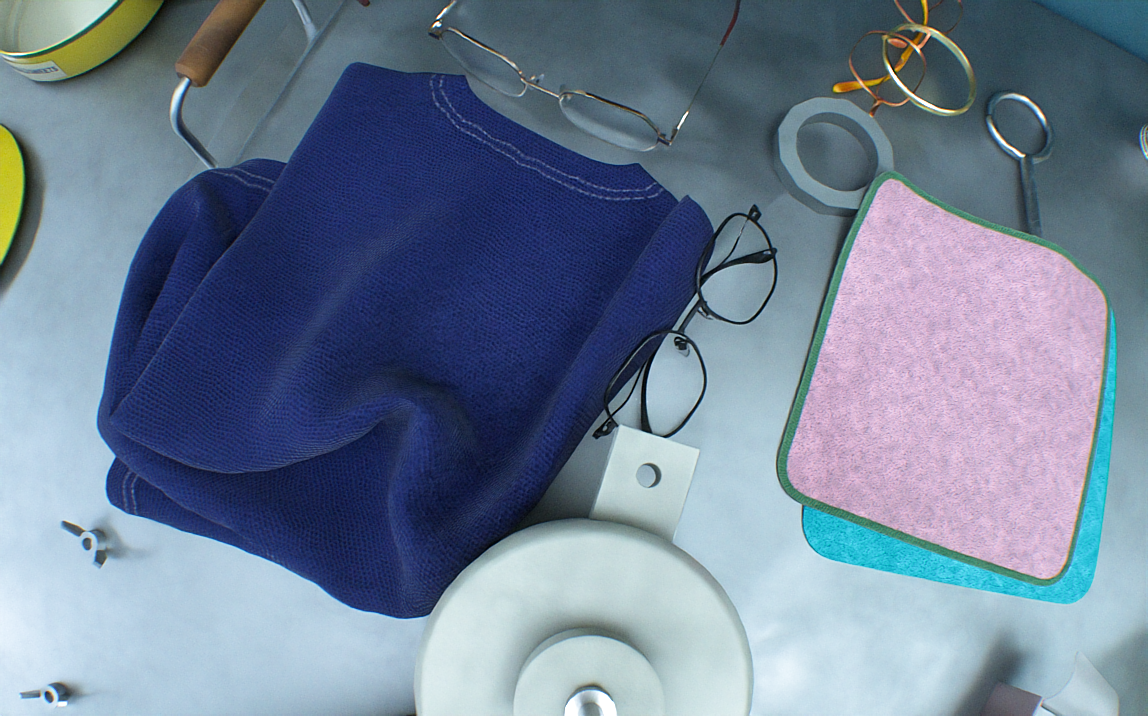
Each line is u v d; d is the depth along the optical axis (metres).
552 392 0.330
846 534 0.329
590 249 0.352
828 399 0.341
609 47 0.384
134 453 0.289
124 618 0.304
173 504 0.304
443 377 0.332
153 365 0.286
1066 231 0.374
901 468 0.335
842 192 0.357
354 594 0.294
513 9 0.387
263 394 0.302
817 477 0.332
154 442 0.282
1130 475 0.343
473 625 0.226
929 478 0.334
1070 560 0.327
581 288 0.347
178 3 0.383
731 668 0.226
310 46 0.375
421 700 0.220
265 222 0.335
